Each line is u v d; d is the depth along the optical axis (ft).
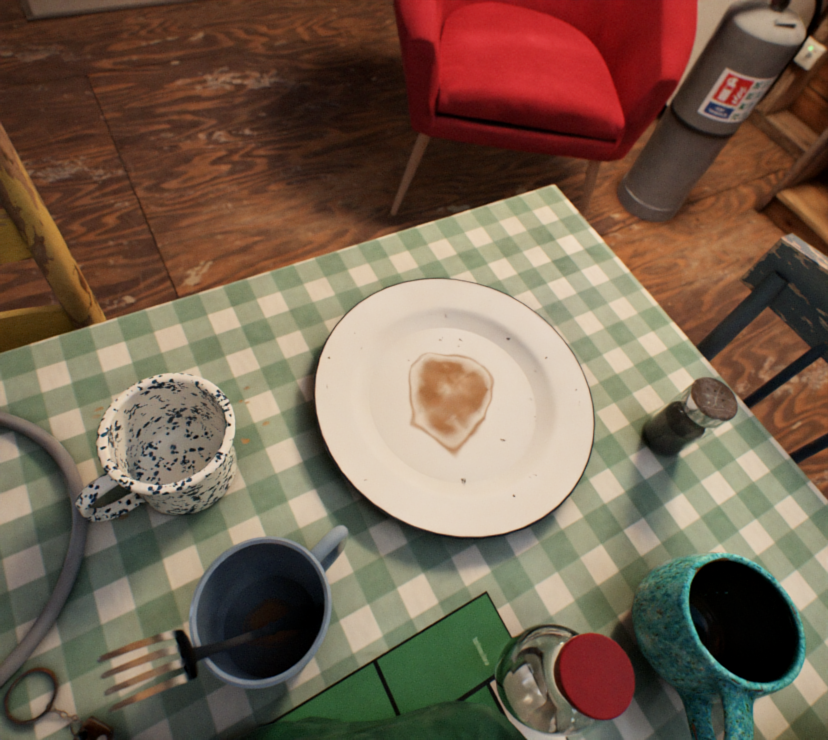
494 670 1.358
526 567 1.498
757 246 6.075
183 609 1.334
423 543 1.492
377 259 1.983
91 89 5.869
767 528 1.656
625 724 1.338
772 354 5.297
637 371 1.889
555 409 1.707
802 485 1.749
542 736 1.300
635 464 1.704
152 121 5.749
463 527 1.463
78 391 1.577
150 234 4.994
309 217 5.368
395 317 1.797
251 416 1.611
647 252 5.781
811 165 5.943
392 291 1.834
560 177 6.207
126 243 4.906
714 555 1.285
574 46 4.942
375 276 1.942
